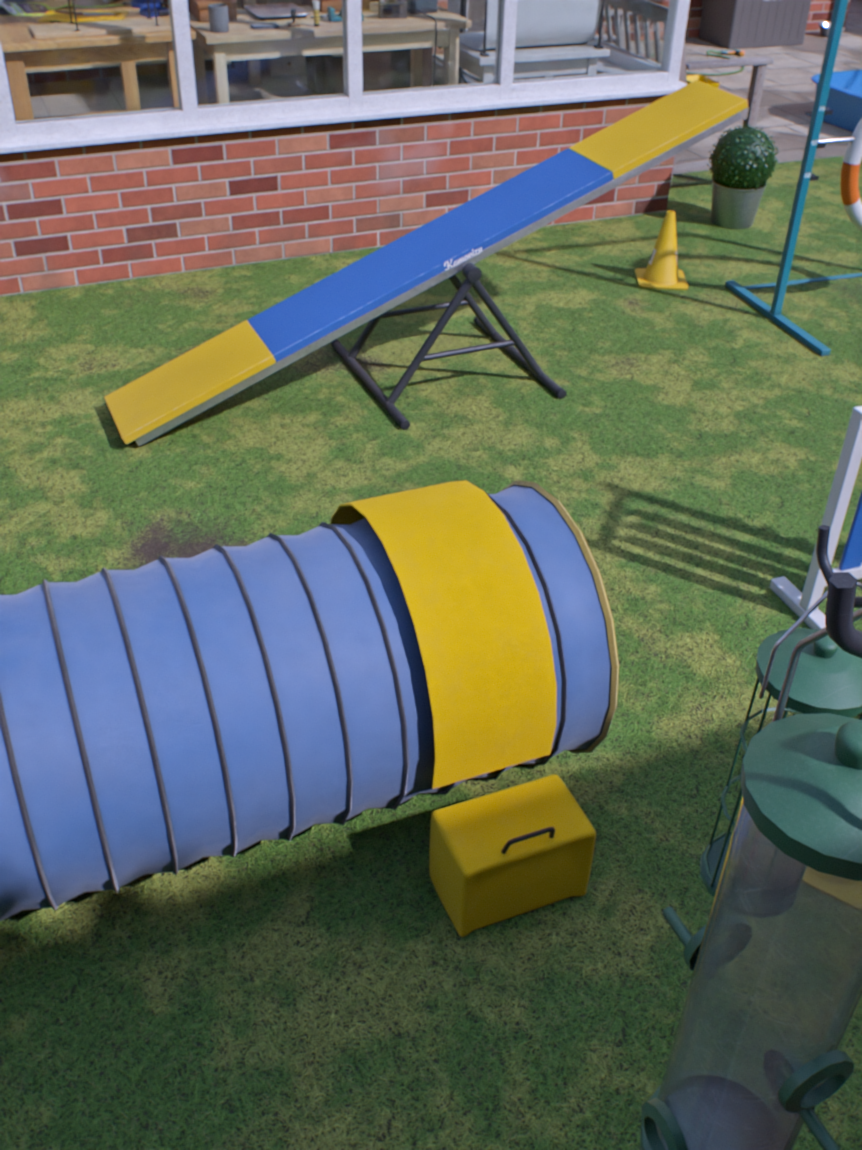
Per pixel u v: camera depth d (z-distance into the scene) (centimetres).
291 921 215.6
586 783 246.2
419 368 409.0
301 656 198.3
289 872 225.1
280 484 343.0
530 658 207.3
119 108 694.5
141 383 372.6
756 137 513.7
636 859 229.5
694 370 412.6
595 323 444.7
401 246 381.3
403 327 437.7
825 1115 186.4
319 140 469.9
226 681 193.6
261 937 212.6
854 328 446.6
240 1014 199.5
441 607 203.0
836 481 270.4
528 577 209.3
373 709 202.2
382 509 217.8
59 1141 180.3
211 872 224.6
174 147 448.7
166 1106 185.5
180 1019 198.4
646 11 542.4
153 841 195.1
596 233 528.4
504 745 212.2
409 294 366.5
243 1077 190.0
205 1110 185.1
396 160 488.0
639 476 351.1
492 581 207.3
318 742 199.3
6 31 447.2
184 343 422.2
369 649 201.8
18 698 184.1
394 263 374.6
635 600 299.7
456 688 202.8
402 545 208.2
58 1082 188.4
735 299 467.7
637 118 392.1
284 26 473.5
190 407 356.5
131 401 366.4
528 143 507.5
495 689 205.7
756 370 413.8
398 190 496.3
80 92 725.3
